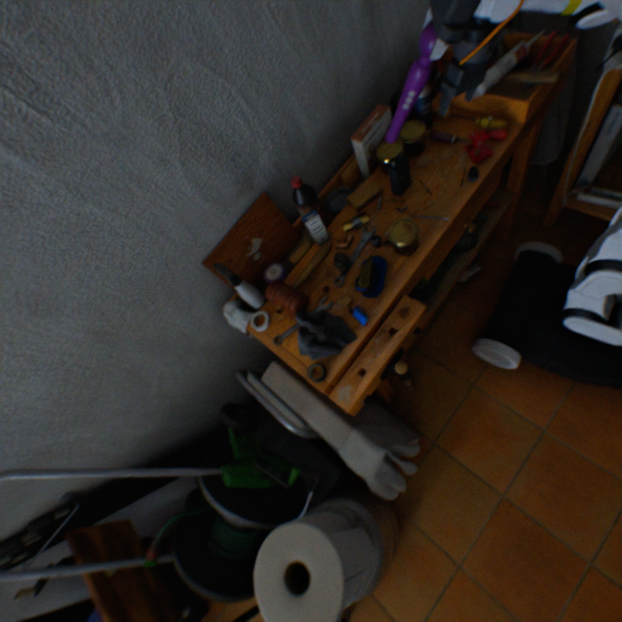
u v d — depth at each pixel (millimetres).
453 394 1646
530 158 1385
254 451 1289
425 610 1362
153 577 1196
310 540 841
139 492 1310
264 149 1034
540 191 1835
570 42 1100
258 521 1021
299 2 891
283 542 858
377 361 947
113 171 766
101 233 813
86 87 662
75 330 880
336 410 1070
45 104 634
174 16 711
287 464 1281
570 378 1477
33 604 1266
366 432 1037
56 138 668
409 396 1704
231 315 1157
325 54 1026
